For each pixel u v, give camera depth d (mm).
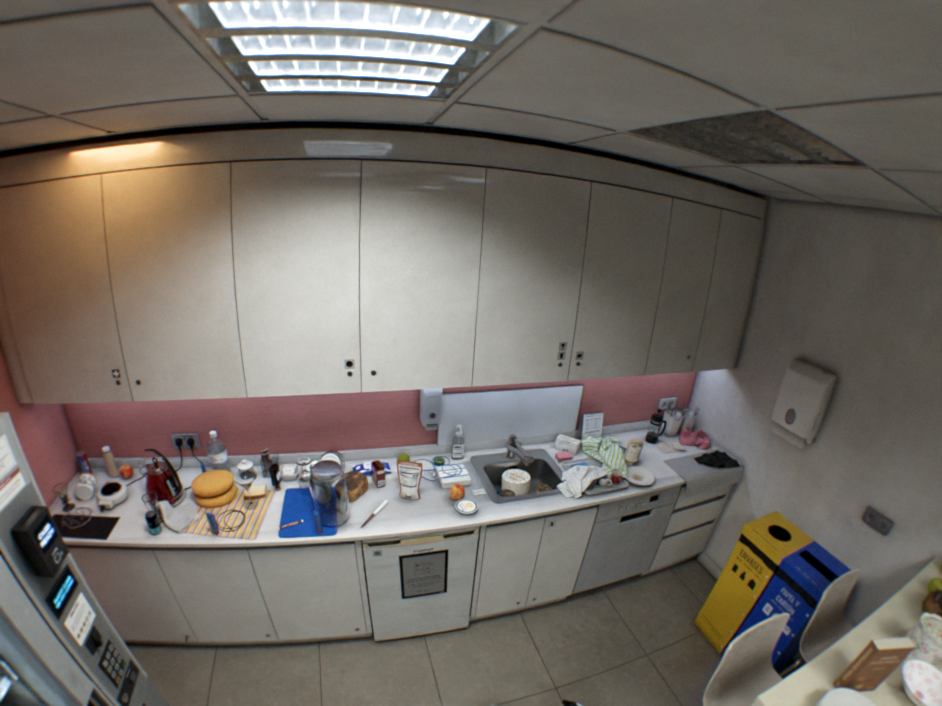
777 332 2094
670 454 2476
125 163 1212
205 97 920
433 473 2194
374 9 583
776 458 2103
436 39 655
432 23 621
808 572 1505
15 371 1307
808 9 333
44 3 326
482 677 1878
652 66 650
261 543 1603
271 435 2096
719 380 2566
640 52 613
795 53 446
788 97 615
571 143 1592
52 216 1170
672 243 1957
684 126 1064
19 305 1227
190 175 1304
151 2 407
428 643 2069
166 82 736
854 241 1563
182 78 731
